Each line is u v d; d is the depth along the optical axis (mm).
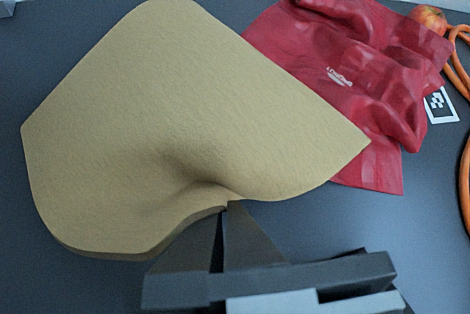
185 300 69
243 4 358
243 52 195
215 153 159
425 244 279
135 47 203
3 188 216
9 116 241
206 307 69
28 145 200
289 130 174
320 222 266
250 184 172
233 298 65
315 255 253
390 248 270
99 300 203
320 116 187
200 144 159
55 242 211
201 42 193
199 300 69
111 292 207
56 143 187
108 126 175
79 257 212
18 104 247
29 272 198
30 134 207
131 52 201
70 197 162
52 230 141
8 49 266
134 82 183
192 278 73
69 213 153
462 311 258
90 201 161
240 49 196
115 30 222
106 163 171
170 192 173
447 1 468
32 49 272
